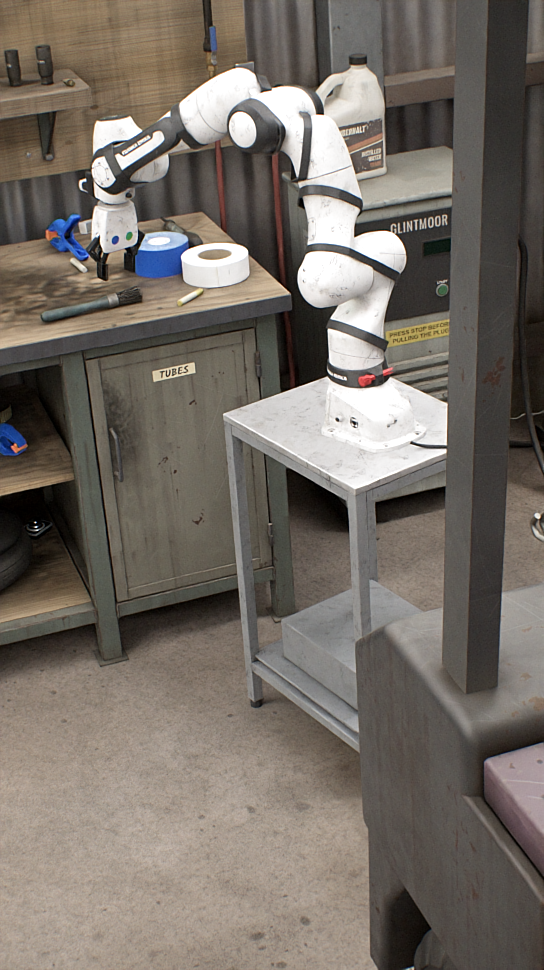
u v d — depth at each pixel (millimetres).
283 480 3783
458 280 1700
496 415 1746
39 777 3452
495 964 1956
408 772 2122
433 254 3997
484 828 1890
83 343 3421
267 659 3540
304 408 3289
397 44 4237
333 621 3478
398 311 4037
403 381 4124
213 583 3841
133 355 3509
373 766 2270
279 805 3316
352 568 3061
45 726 3618
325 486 3048
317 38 4140
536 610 2104
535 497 4437
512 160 1592
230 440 3302
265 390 3660
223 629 3933
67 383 3482
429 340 4111
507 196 1611
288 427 3212
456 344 1742
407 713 2073
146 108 3950
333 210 2978
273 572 3885
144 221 4215
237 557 3449
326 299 2981
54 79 3738
